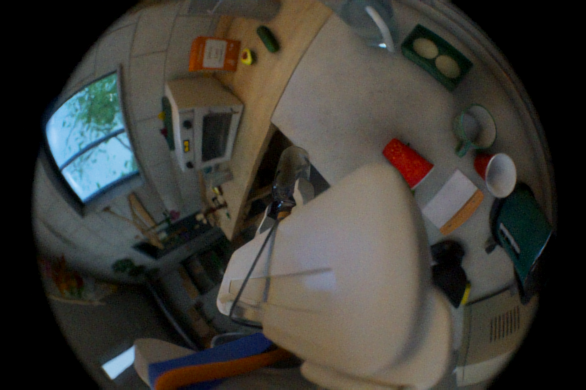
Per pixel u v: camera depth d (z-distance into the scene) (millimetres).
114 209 671
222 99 486
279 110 456
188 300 2673
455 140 185
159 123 588
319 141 422
